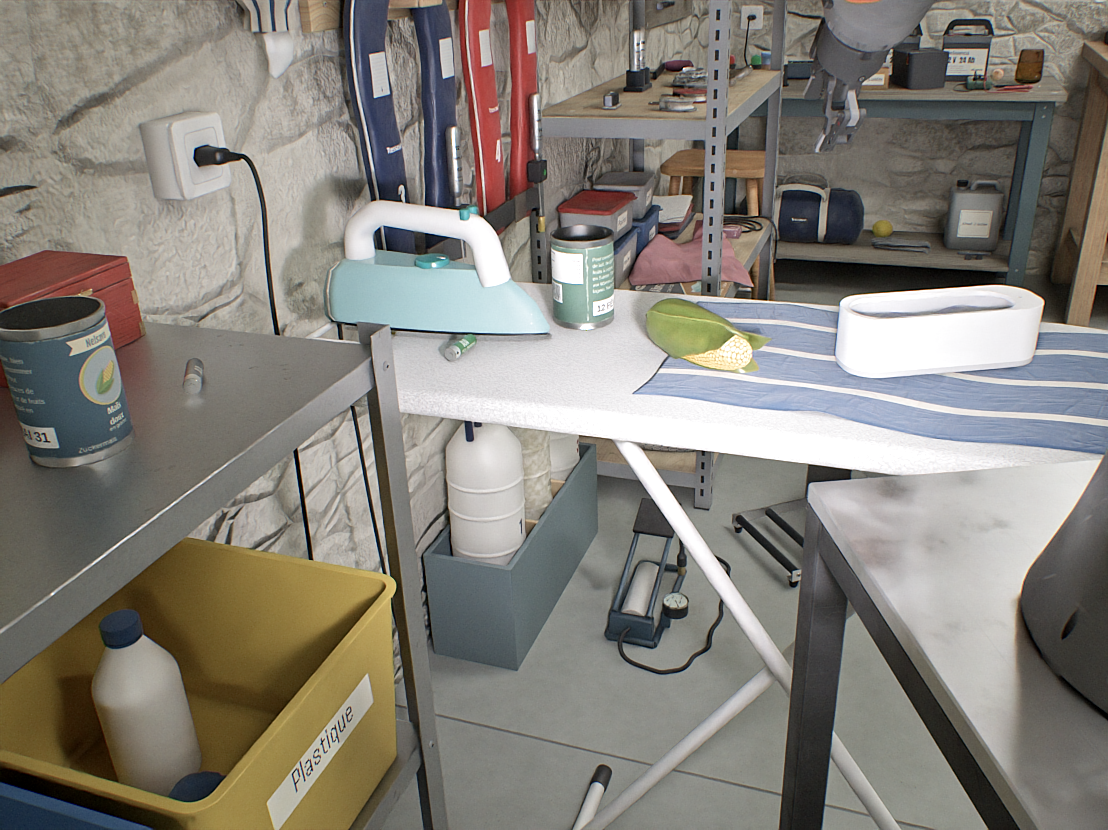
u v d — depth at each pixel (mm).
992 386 975
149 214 1151
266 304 1384
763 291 3112
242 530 1392
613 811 1480
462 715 1842
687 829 1588
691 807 1628
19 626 551
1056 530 673
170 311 1203
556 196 2463
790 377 1012
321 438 1561
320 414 820
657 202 2966
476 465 1821
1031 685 536
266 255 1174
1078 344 1065
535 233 2311
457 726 1816
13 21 951
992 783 492
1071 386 969
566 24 2388
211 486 696
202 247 1244
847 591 681
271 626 1072
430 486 1963
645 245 2610
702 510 2477
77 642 1073
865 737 1757
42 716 1035
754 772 1692
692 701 1855
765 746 1746
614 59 2786
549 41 2295
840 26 989
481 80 1802
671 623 2070
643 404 968
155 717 981
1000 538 666
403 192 1568
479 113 1825
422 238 1808
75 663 1073
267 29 1216
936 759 1705
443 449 2001
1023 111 3432
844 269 4225
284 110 1372
